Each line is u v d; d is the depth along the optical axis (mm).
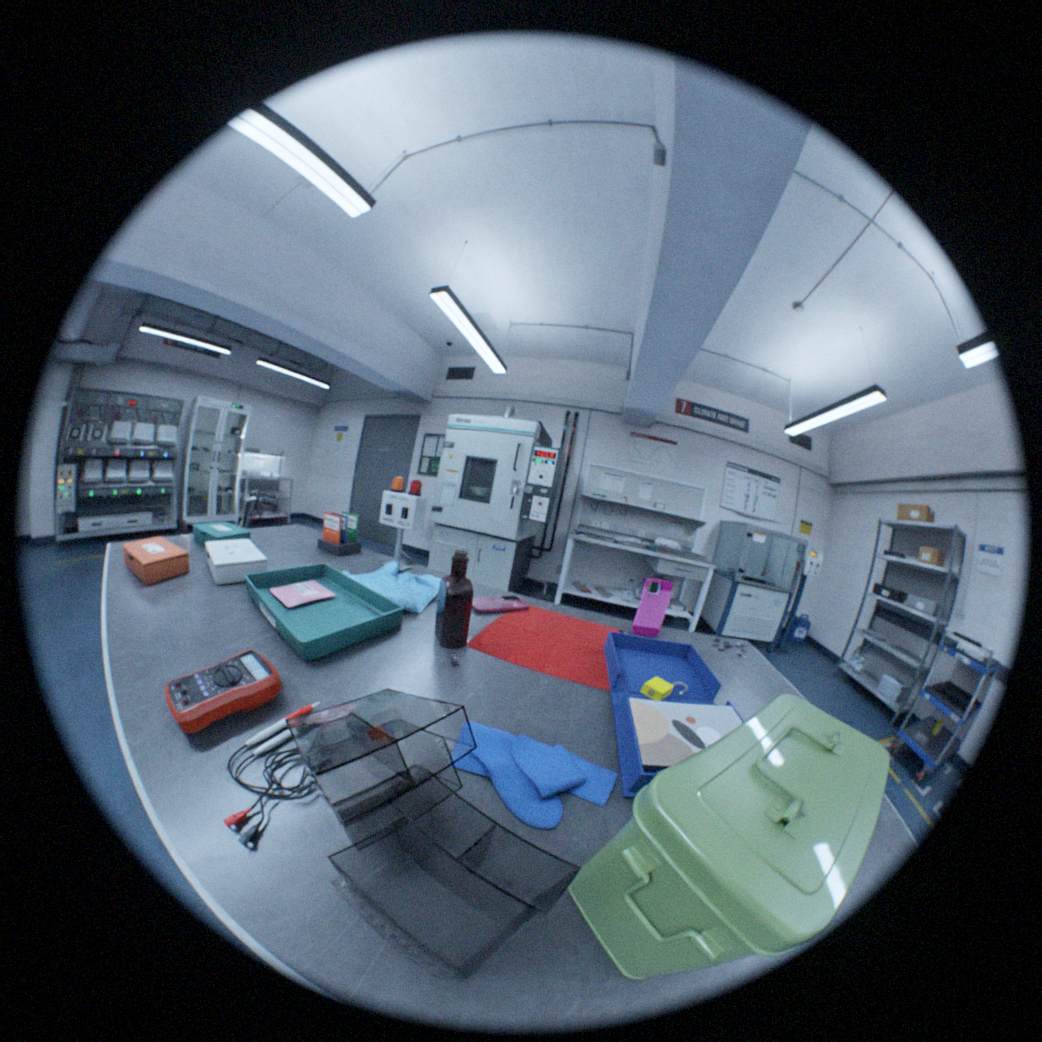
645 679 445
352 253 1414
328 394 4524
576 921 67
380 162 527
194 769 74
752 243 452
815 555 2131
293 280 1262
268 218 622
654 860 66
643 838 80
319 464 4660
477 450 2667
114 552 209
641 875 62
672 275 844
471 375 3766
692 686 424
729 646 606
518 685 402
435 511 2826
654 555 2676
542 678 431
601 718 344
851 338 892
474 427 2656
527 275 1843
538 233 1309
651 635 658
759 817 56
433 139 431
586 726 325
